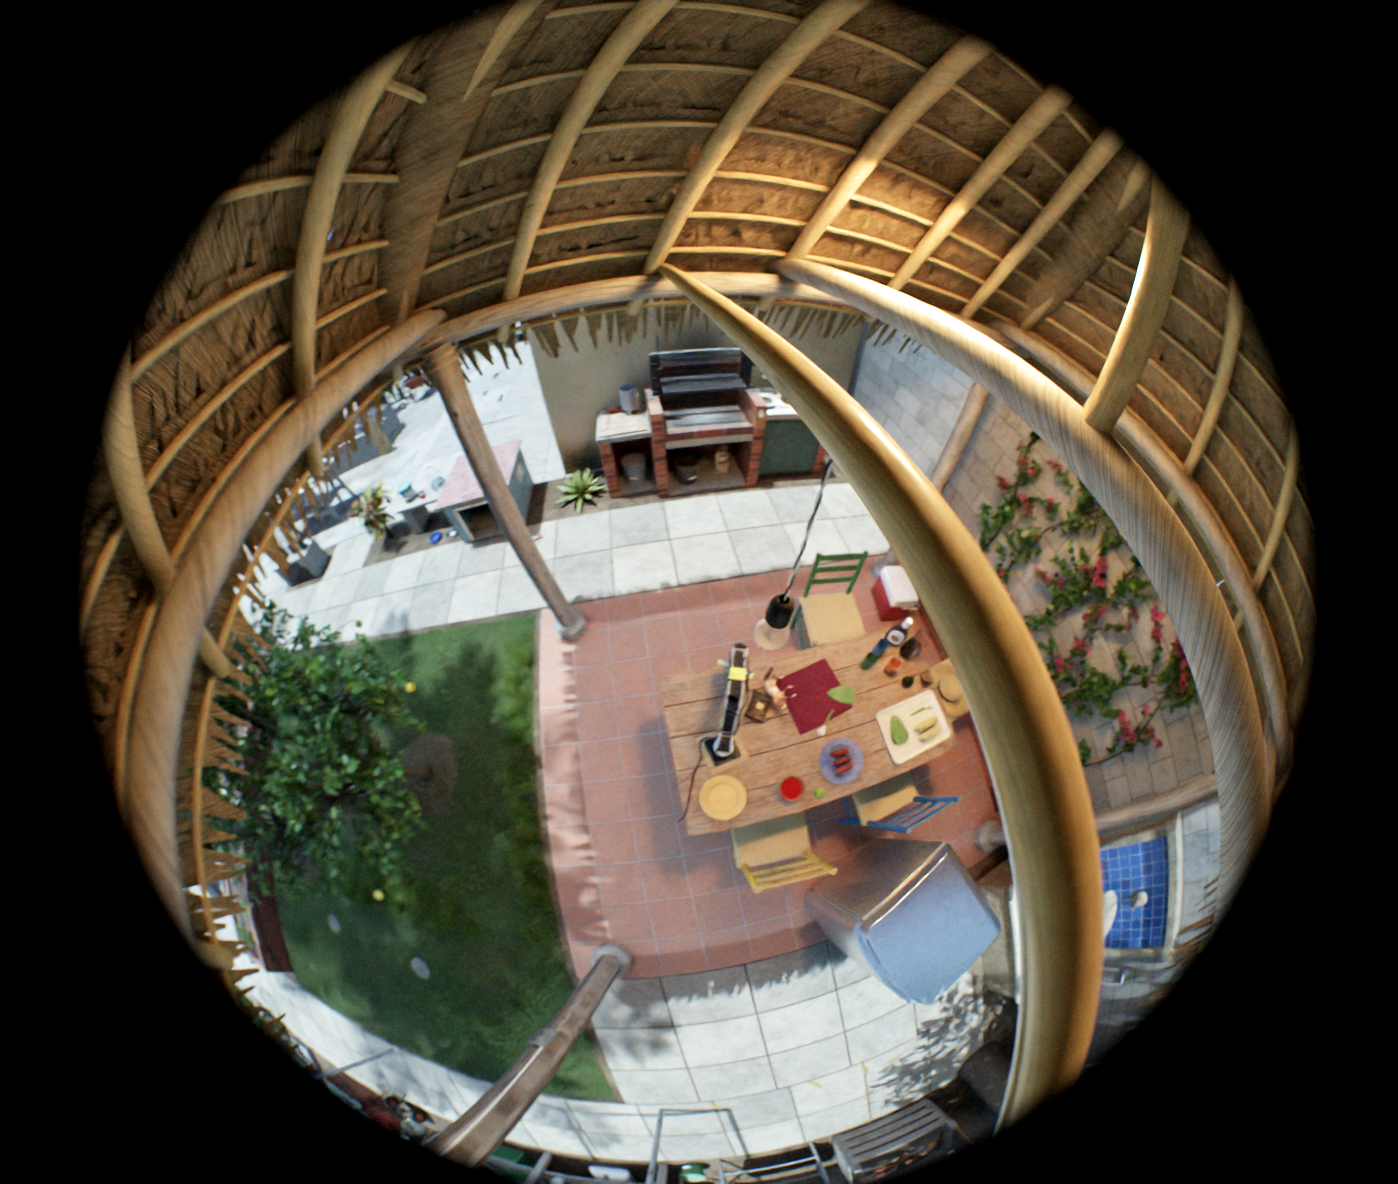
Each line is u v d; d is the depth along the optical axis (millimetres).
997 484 1881
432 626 2882
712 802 1518
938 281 998
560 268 917
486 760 2241
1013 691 124
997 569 2010
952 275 920
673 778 2247
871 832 1964
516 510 1787
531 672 2667
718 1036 1091
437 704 2456
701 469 4000
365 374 566
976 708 147
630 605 3024
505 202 506
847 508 3720
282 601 2998
